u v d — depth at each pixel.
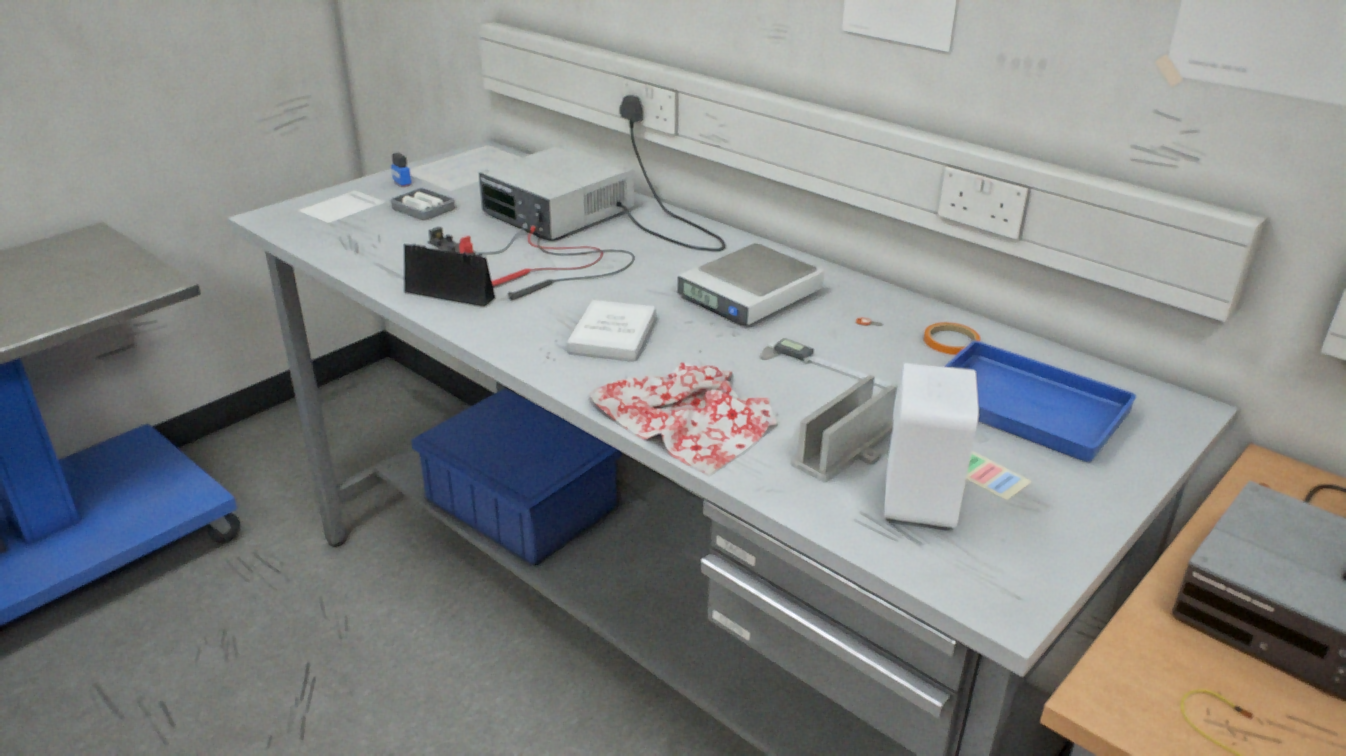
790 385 1.643
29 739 2.154
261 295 3.055
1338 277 1.444
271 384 3.187
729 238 2.122
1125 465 1.468
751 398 1.607
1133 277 1.592
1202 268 1.516
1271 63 1.399
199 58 2.676
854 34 1.816
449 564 2.615
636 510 2.517
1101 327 1.711
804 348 1.717
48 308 2.208
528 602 2.503
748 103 1.972
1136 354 1.688
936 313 1.852
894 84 1.800
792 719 1.985
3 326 2.141
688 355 1.721
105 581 2.555
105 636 2.400
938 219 1.786
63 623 2.434
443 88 2.700
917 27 1.727
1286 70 1.391
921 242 1.886
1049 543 1.325
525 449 2.424
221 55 2.715
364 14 2.816
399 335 3.380
